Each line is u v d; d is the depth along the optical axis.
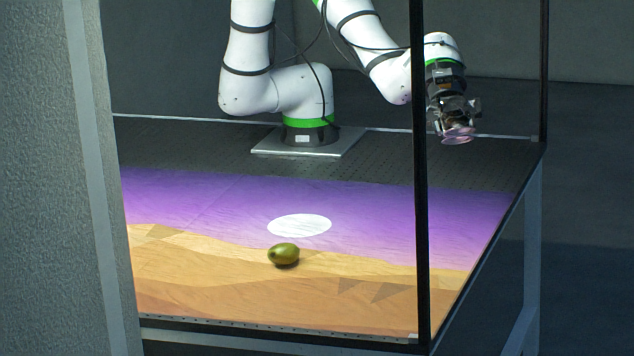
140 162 3.912
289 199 3.604
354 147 3.962
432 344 2.849
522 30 6.872
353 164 3.832
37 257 2.446
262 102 3.828
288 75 3.861
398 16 7.042
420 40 2.539
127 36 5.593
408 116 6.505
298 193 3.641
